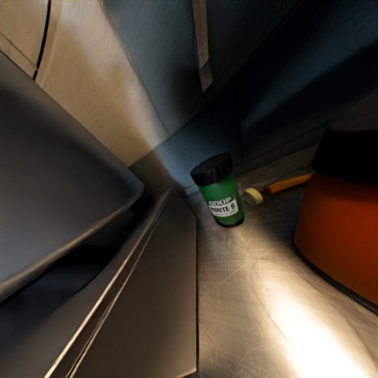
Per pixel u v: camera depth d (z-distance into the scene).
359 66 0.205
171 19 0.182
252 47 0.188
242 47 0.188
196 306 0.162
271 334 0.124
